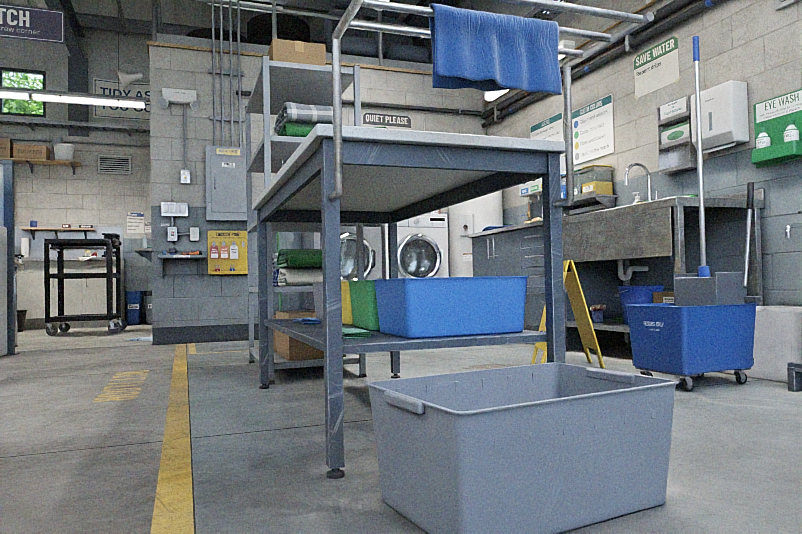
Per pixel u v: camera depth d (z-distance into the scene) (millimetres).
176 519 1245
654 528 1149
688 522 1174
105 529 1202
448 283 1702
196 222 5297
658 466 1251
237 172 5308
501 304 1767
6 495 1416
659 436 1248
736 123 3352
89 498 1383
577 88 4855
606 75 4522
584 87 4771
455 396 1446
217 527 1200
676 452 1647
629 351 3968
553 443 1111
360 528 1179
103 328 7575
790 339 2646
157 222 5188
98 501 1362
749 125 3388
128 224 8404
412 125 6029
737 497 1301
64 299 7592
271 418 2183
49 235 8063
